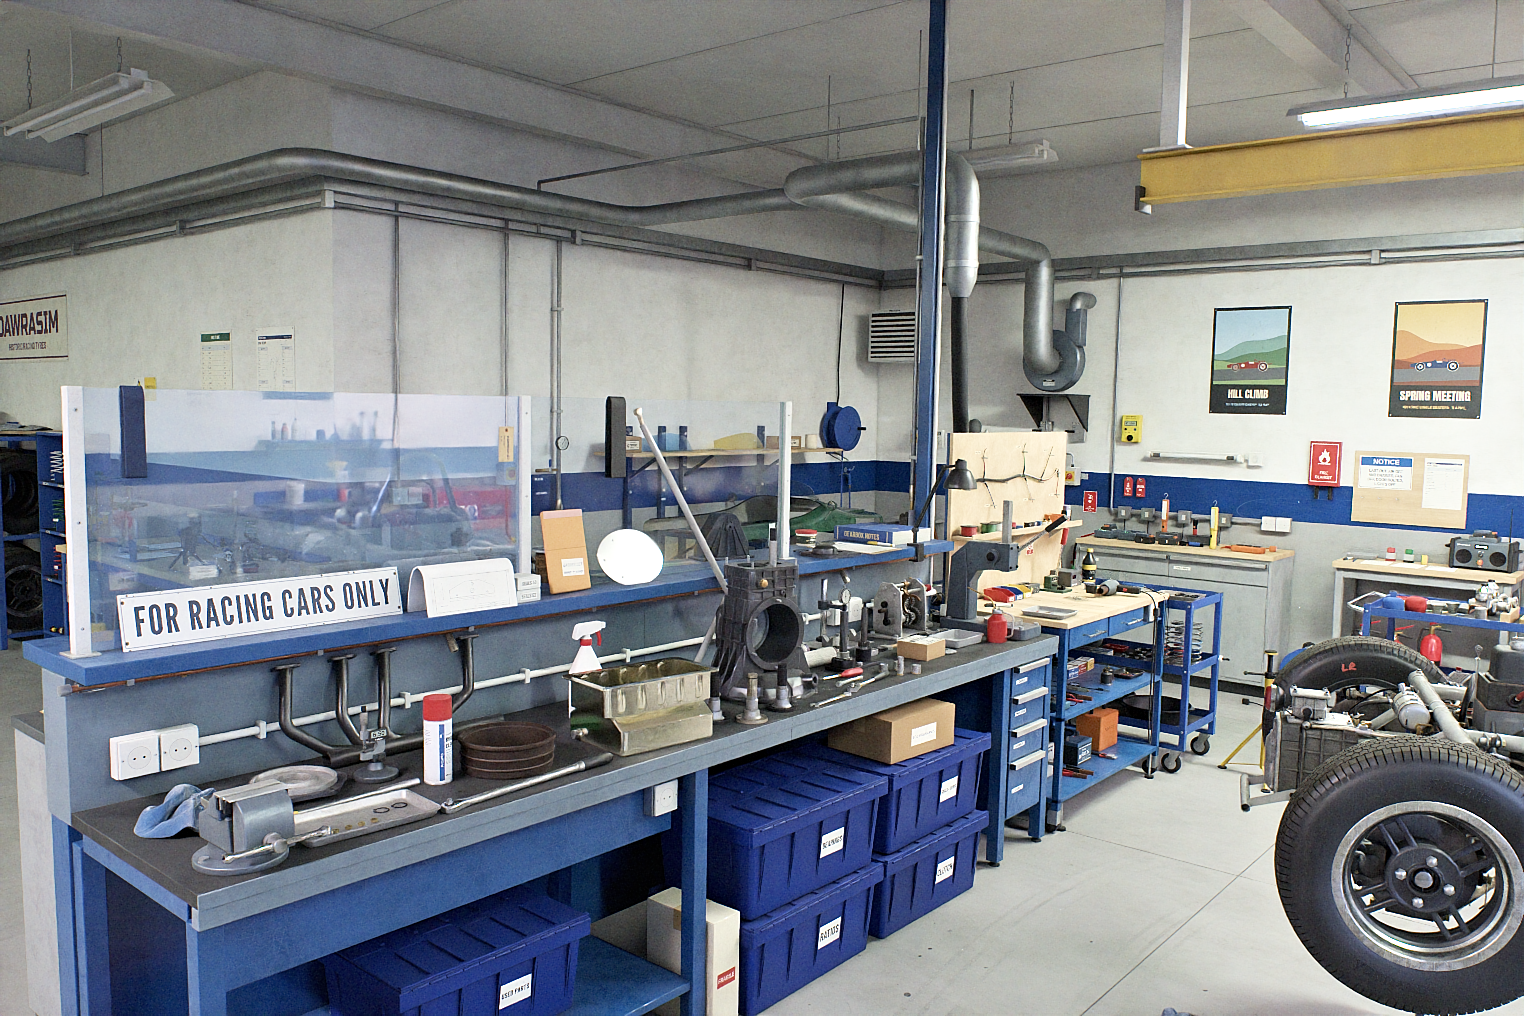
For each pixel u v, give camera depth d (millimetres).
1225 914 4116
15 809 4905
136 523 7072
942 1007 3445
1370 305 7137
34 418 8688
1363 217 7132
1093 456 8365
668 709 3118
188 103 6766
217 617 2709
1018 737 4564
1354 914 2490
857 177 5543
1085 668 5676
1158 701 5648
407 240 6145
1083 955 3790
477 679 3303
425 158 6190
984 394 8905
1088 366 8350
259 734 2793
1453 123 3226
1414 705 2962
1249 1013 3430
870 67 5962
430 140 6204
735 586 3660
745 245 8180
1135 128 7119
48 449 8008
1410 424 7032
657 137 7049
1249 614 7280
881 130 7321
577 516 3528
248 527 6568
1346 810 2467
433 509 6391
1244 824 5029
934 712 4038
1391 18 5023
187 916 2163
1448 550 6938
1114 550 7808
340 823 2477
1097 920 4055
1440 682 3487
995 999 3497
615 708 3004
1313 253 7245
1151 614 5487
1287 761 3081
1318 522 7407
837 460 9187
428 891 2618
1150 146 7592
